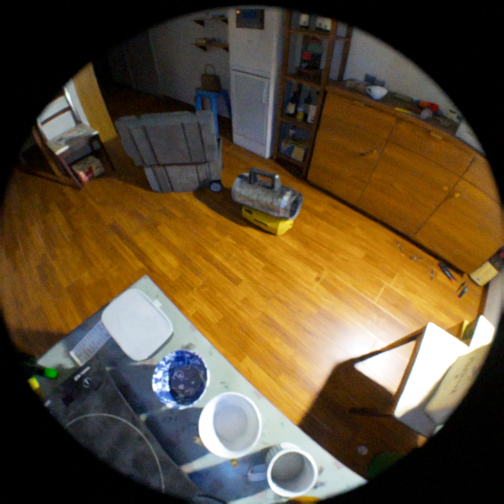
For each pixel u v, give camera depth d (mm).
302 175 2130
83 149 2209
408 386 718
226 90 2316
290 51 1599
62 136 1783
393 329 1283
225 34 1925
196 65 2453
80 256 1565
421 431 625
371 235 1710
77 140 1734
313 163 1828
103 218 1790
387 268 1535
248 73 1836
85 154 2257
